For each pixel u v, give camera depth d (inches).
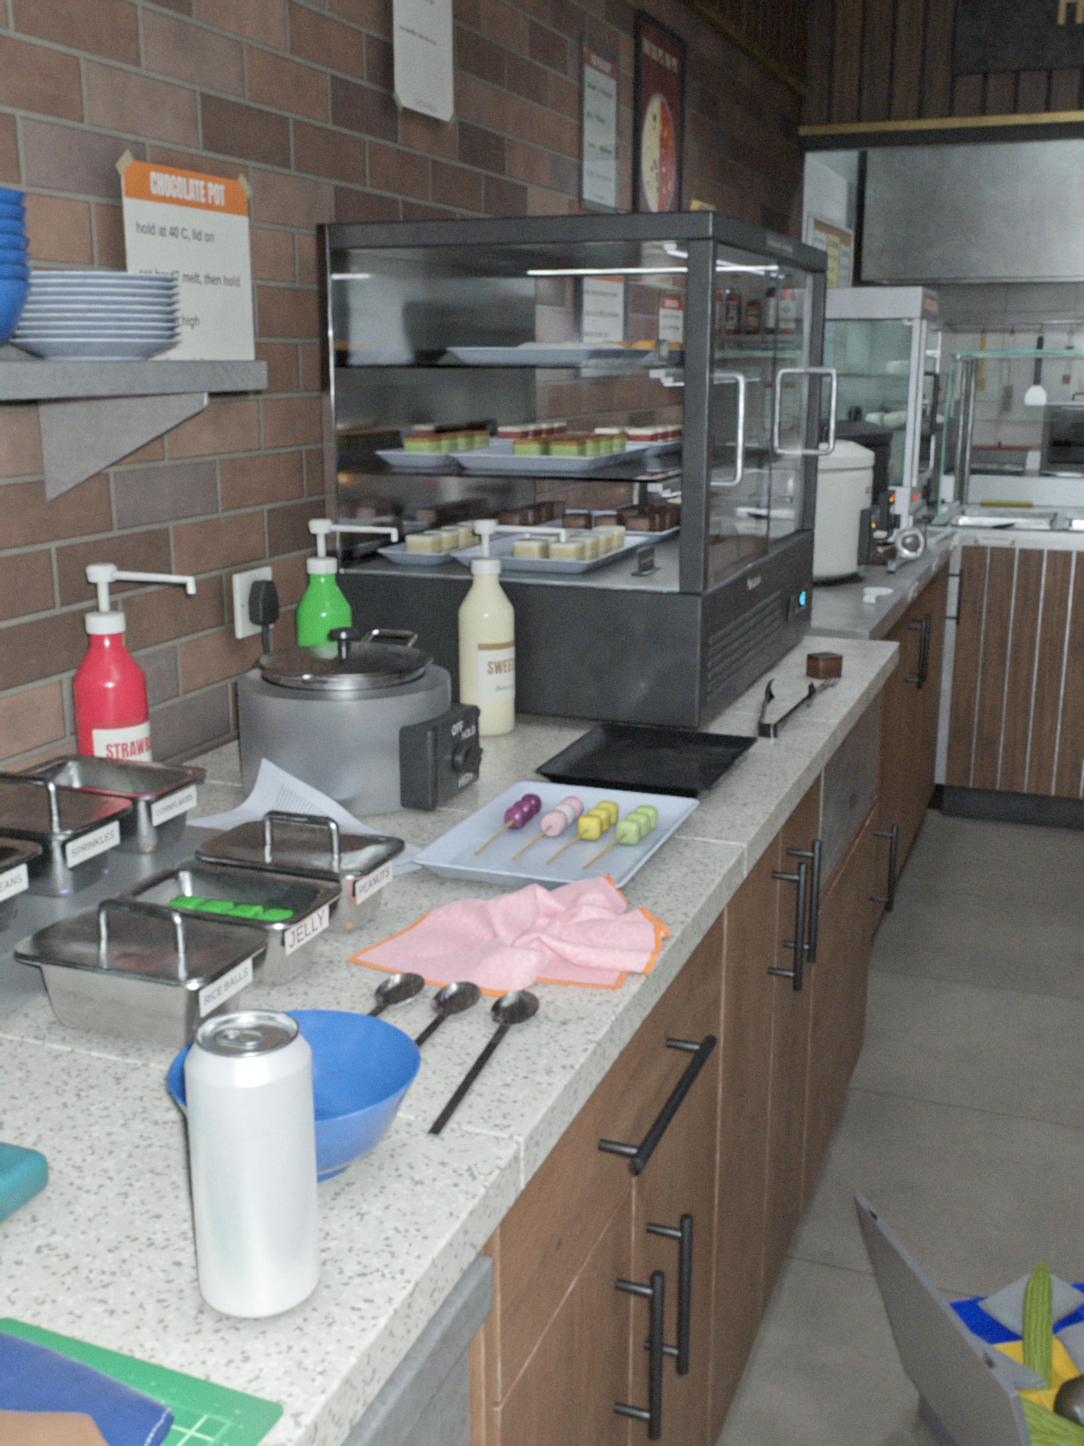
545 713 80.78
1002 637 174.19
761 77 176.81
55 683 65.47
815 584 130.91
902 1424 78.32
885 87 193.87
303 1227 30.99
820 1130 94.90
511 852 59.91
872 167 242.42
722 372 75.01
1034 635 172.83
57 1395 27.11
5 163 59.73
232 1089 29.51
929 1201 98.98
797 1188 88.00
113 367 51.15
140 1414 26.82
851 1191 100.16
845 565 129.98
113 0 65.07
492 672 77.93
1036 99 187.84
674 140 144.89
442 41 93.66
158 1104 40.13
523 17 107.91
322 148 82.90
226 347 73.99
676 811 64.65
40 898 49.98
